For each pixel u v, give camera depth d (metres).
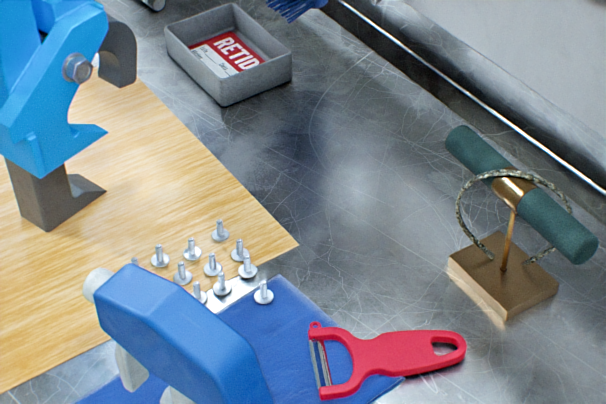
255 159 0.944
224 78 0.984
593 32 0.764
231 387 0.430
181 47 1.035
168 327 0.433
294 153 0.950
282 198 0.902
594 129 0.806
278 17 1.134
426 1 0.931
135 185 0.917
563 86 0.817
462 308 0.800
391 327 0.786
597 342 0.772
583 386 0.741
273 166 0.936
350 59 1.069
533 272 0.813
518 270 0.815
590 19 0.762
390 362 0.746
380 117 0.991
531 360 0.760
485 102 1.001
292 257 0.846
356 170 0.930
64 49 0.765
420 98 1.014
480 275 0.811
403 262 0.839
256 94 1.023
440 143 0.959
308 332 0.769
